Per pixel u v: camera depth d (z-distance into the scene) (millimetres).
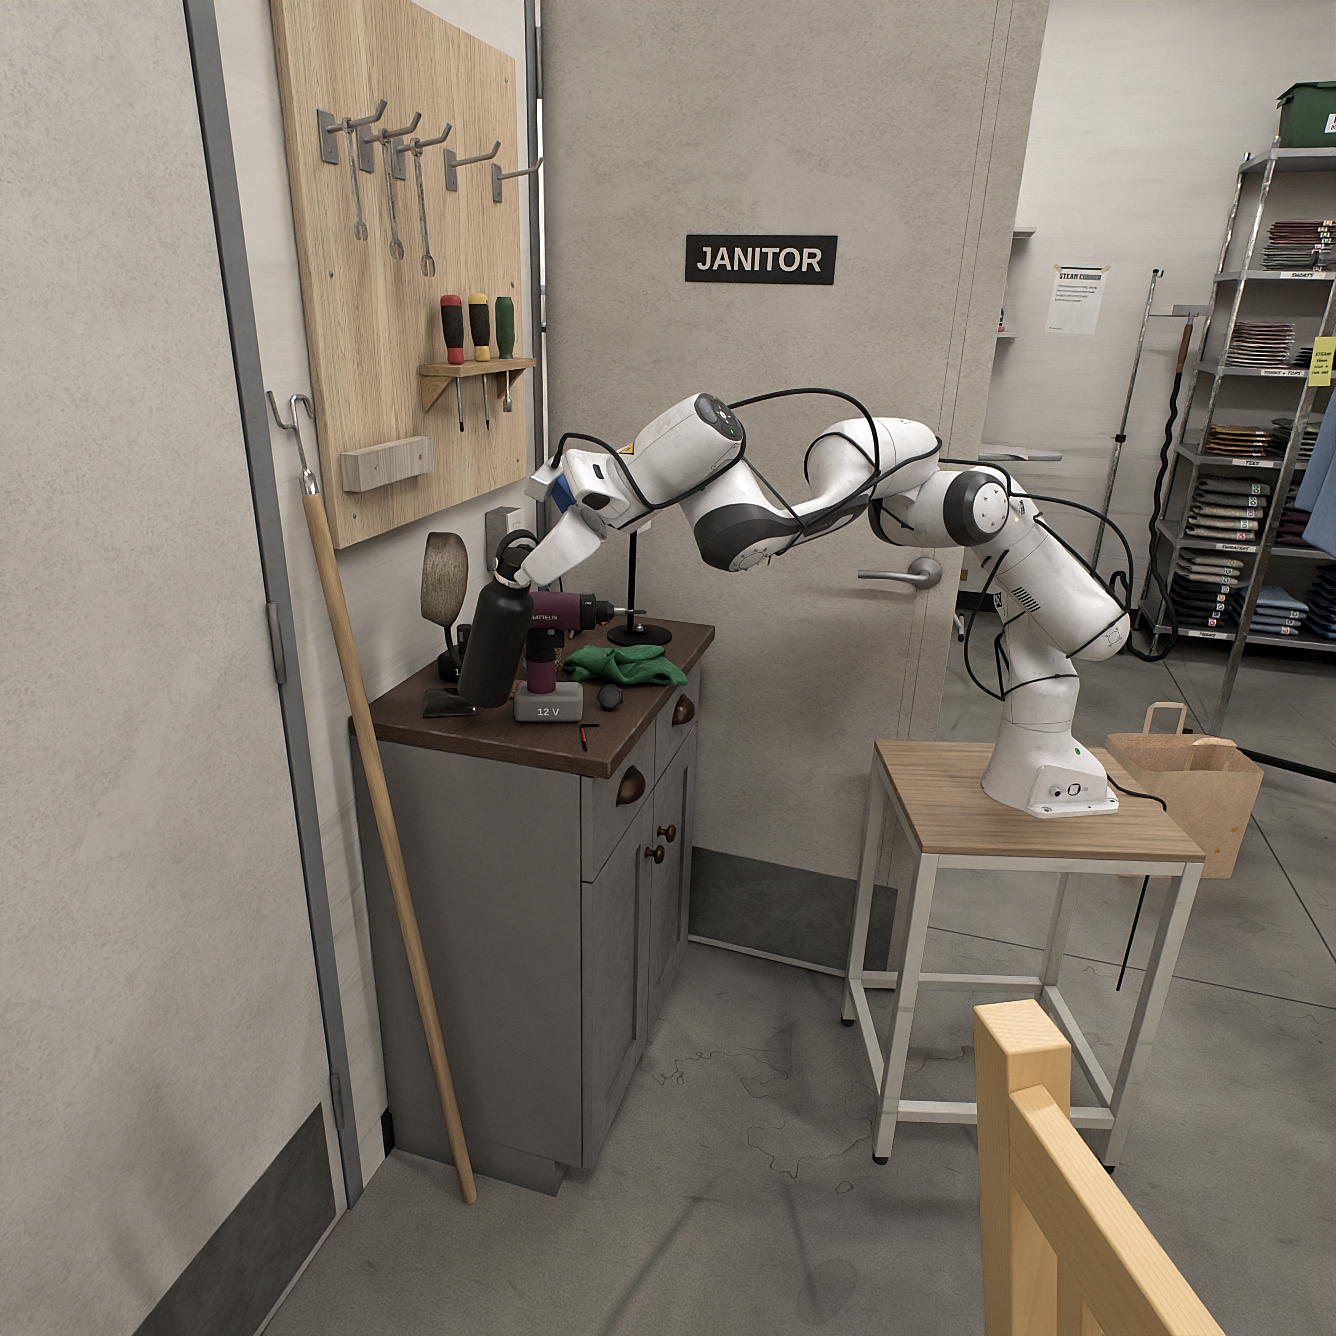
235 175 1047
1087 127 4026
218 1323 1299
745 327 1744
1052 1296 628
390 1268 1511
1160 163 3995
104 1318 1094
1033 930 2376
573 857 1361
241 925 1232
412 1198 1628
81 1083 1014
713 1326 1440
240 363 1091
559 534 1055
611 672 1521
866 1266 1536
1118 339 4265
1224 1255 1574
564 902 1396
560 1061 1514
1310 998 2171
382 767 1408
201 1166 1221
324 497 1272
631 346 1827
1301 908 2499
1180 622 4241
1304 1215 1649
